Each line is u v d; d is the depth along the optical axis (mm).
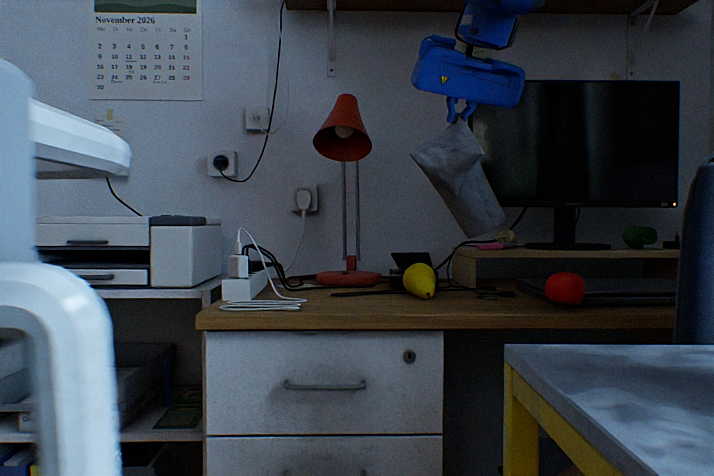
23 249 108
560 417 410
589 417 357
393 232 1559
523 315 947
